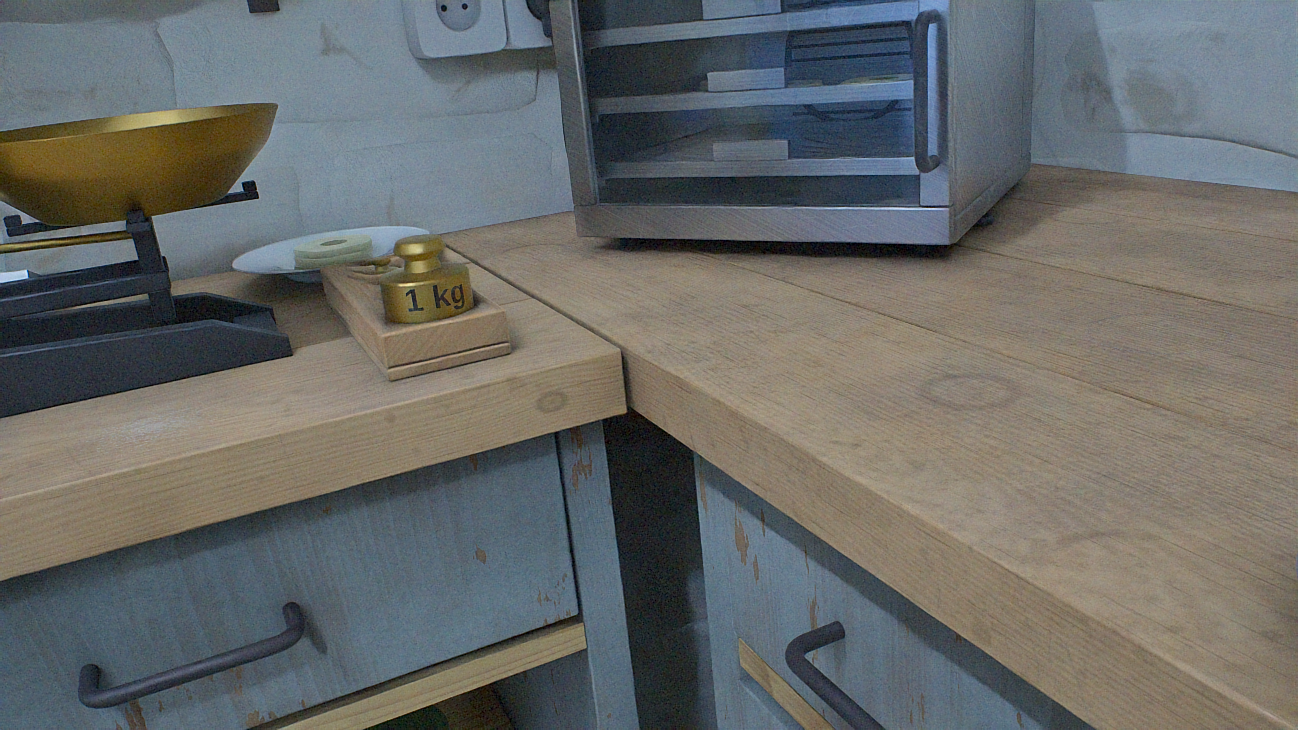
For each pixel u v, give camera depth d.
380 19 0.897
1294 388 0.435
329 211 0.924
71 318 0.640
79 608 0.508
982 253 0.702
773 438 0.446
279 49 0.869
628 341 0.586
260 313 0.683
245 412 0.533
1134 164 0.931
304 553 0.552
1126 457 0.388
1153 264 0.634
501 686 0.957
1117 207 0.797
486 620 0.613
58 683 0.513
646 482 1.153
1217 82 0.836
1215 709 0.264
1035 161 1.032
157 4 0.823
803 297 0.639
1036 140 1.027
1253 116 0.815
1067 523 0.346
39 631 0.502
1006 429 0.422
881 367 0.506
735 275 0.707
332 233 0.904
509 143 0.979
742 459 0.478
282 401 0.544
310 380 0.574
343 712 0.589
